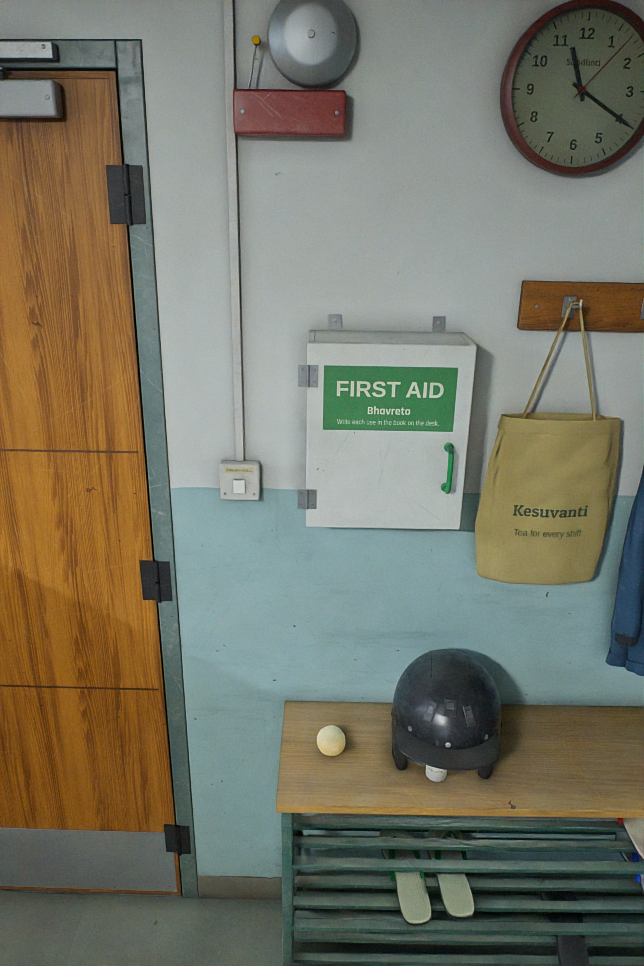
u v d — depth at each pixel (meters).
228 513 1.537
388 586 1.598
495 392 1.431
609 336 1.387
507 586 1.594
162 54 1.219
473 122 1.252
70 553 1.578
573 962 1.672
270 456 1.488
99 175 1.292
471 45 1.208
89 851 1.910
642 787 1.470
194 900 1.960
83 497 1.528
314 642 1.655
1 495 1.529
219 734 1.758
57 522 1.550
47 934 1.858
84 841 1.897
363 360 1.278
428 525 1.396
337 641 1.653
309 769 1.508
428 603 1.613
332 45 1.167
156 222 1.321
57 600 1.623
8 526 1.556
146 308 1.375
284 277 1.355
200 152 1.276
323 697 1.712
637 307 1.348
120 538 1.563
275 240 1.330
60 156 1.281
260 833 1.878
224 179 1.292
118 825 1.875
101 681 1.704
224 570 1.588
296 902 1.622
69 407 1.454
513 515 1.445
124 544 1.568
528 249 1.330
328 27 1.157
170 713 1.731
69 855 1.917
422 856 1.901
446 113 1.248
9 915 1.905
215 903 1.952
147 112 1.253
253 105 1.207
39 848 1.909
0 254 1.345
